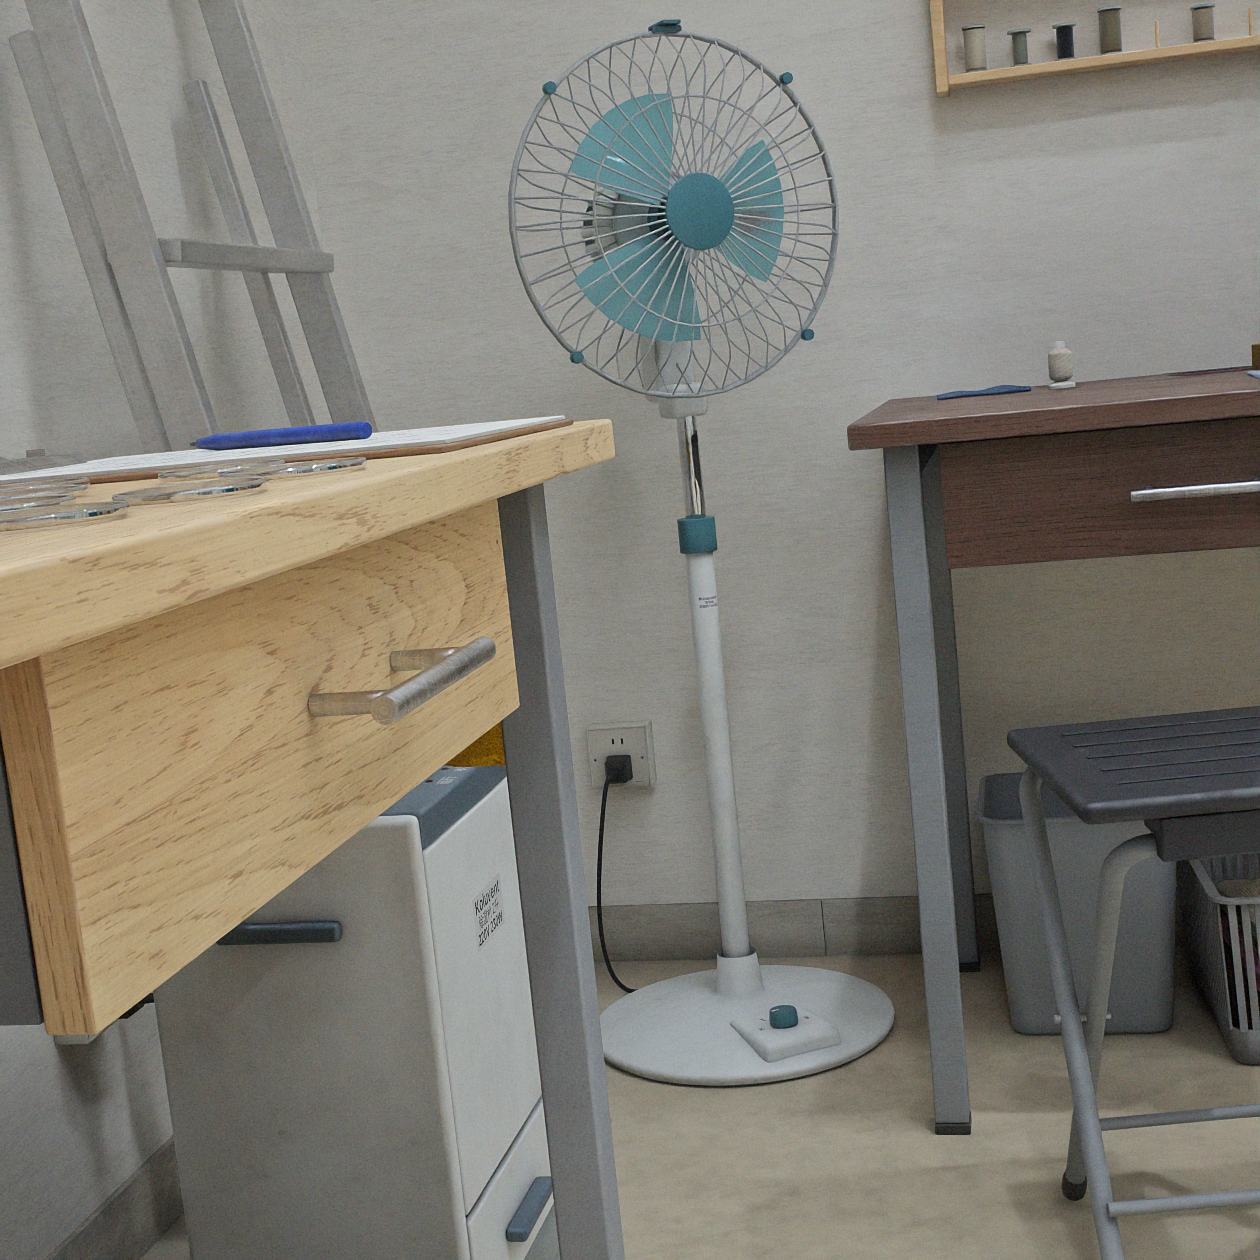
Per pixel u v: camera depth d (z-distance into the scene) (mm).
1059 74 2261
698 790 2521
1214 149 2250
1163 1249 1644
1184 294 2284
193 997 1402
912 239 2342
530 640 1105
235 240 2071
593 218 2009
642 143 2094
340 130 2476
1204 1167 1792
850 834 2486
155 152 2033
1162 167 2266
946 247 2335
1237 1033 2012
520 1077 1559
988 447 1797
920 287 2350
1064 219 2300
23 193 1755
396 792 832
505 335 2474
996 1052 2125
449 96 2437
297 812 721
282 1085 1398
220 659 663
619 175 2076
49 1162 1688
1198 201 2263
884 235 2349
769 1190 1836
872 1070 2109
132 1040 1853
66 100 1670
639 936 2566
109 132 1666
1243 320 2275
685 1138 1977
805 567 2440
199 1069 1411
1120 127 2268
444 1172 1381
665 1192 1854
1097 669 2381
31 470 1031
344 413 2102
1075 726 1671
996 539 1810
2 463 1024
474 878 1471
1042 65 2230
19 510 634
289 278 2090
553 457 989
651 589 2489
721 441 2436
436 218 2468
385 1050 1375
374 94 2458
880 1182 1829
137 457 1093
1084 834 2091
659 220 2037
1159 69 2248
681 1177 1884
